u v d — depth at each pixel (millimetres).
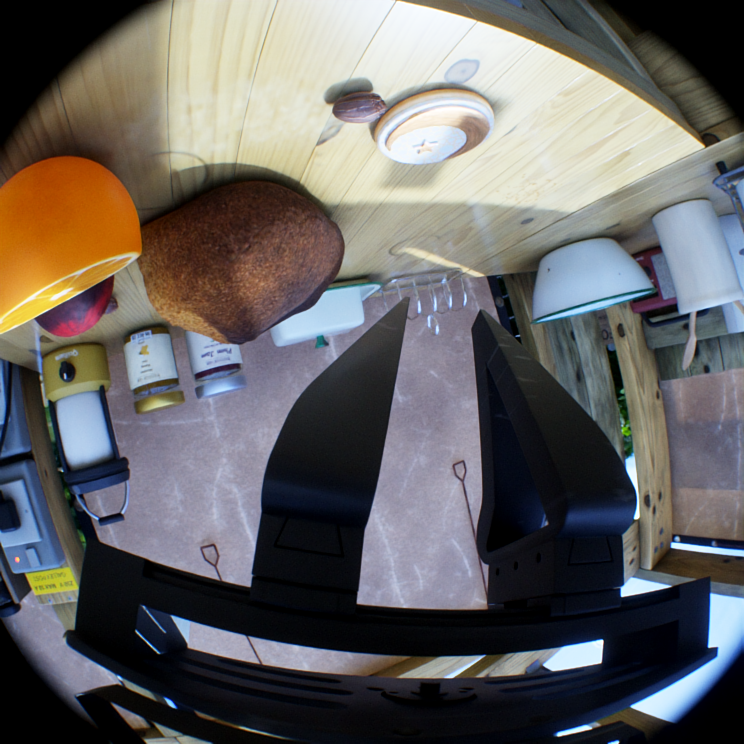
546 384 100
